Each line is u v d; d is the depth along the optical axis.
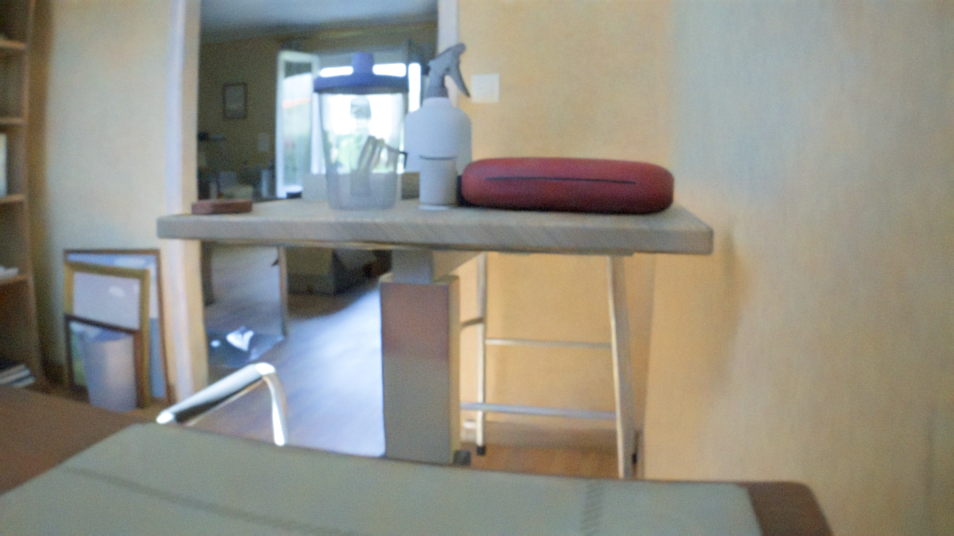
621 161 0.471
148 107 2.172
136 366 2.185
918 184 0.160
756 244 0.410
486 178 0.493
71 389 2.240
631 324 1.910
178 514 0.164
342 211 0.511
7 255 2.150
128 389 2.173
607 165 0.468
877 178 0.194
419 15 7.219
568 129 1.874
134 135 2.201
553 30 1.843
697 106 0.771
